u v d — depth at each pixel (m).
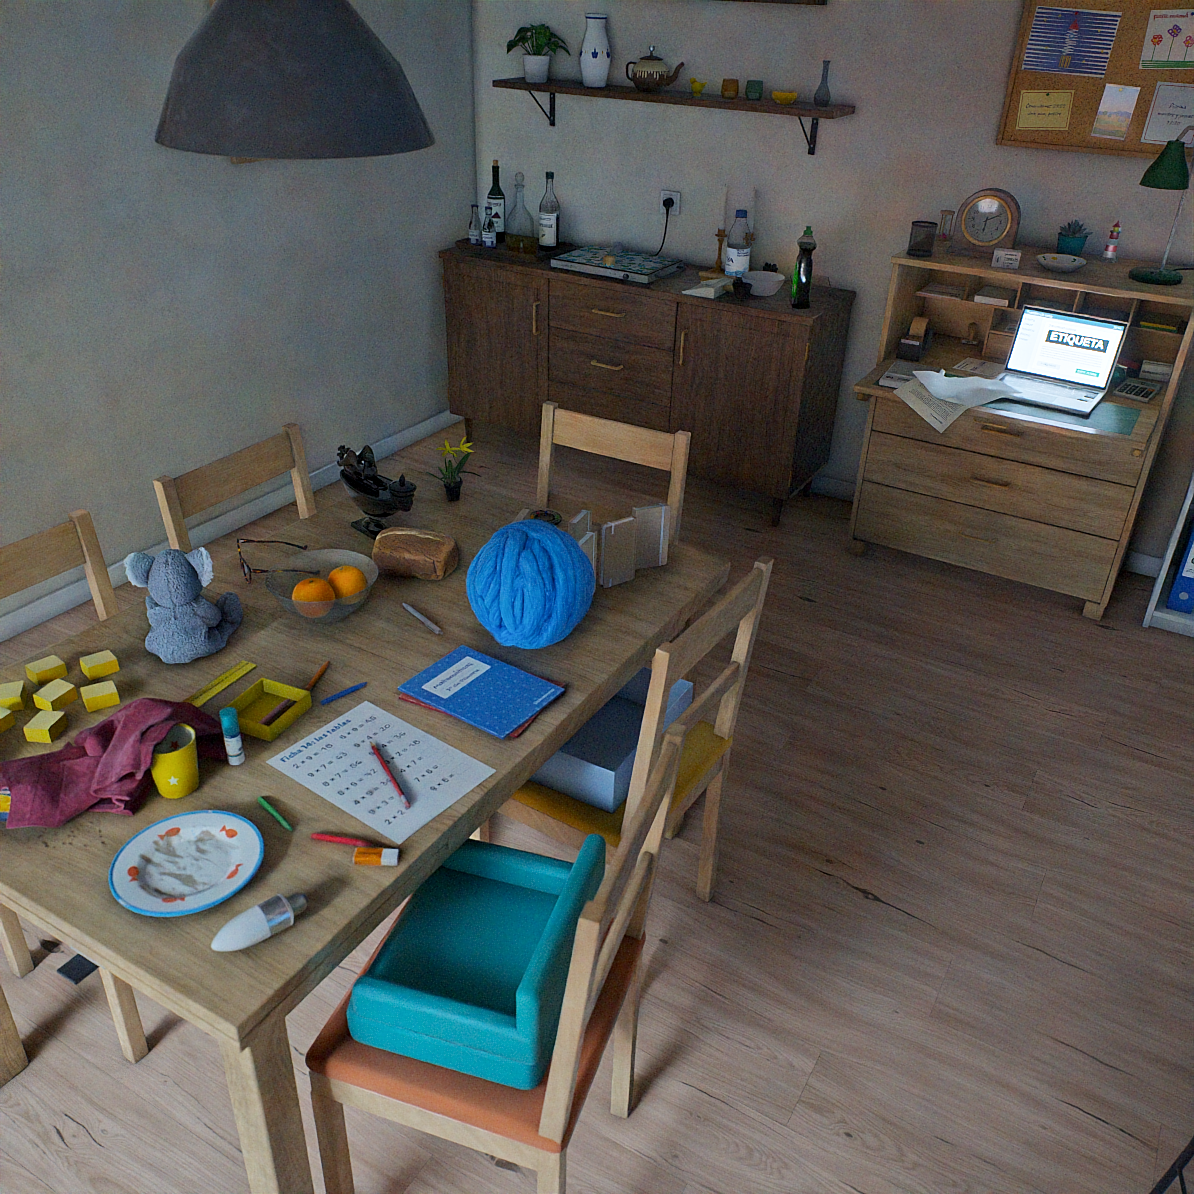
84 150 3.113
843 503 4.383
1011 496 3.595
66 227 3.130
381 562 2.198
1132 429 3.125
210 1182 1.875
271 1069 1.425
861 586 3.785
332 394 4.272
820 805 2.773
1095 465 3.417
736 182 4.097
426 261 4.540
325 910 1.432
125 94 3.174
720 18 3.876
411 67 4.150
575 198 4.473
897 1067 2.114
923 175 3.749
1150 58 3.277
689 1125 1.993
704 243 4.266
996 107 3.550
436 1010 1.472
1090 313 3.536
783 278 3.929
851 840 2.665
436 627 2.036
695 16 3.918
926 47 3.580
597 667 1.952
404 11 4.038
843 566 3.911
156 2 3.179
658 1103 2.030
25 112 2.941
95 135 3.129
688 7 3.917
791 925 2.419
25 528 3.283
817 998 2.249
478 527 2.425
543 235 4.358
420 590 2.172
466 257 4.311
